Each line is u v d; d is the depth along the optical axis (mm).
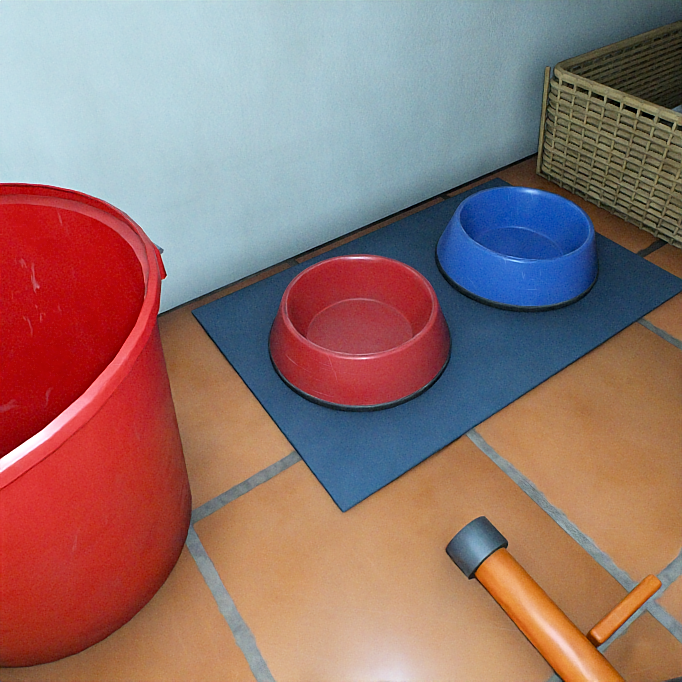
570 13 738
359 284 620
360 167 684
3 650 347
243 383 563
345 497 468
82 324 448
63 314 445
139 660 390
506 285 608
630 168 694
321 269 600
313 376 524
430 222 742
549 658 366
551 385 550
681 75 904
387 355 505
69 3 424
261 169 605
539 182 812
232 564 436
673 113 620
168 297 633
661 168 661
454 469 488
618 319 606
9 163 463
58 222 389
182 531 433
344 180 682
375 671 382
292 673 382
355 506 467
